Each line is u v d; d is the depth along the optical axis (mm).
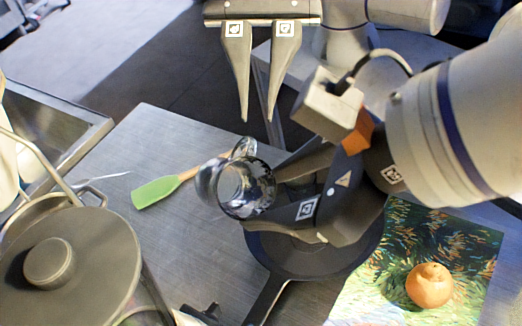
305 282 735
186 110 2357
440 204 304
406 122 283
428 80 284
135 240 404
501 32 415
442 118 264
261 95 1511
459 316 649
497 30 422
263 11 491
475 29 2055
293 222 363
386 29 1349
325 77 323
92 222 423
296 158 436
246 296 736
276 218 389
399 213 791
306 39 1389
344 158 359
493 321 635
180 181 925
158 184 922
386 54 306
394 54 318
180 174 948
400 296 688
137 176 966
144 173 969
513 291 659
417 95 284
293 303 714
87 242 404
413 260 726
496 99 240
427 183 287
